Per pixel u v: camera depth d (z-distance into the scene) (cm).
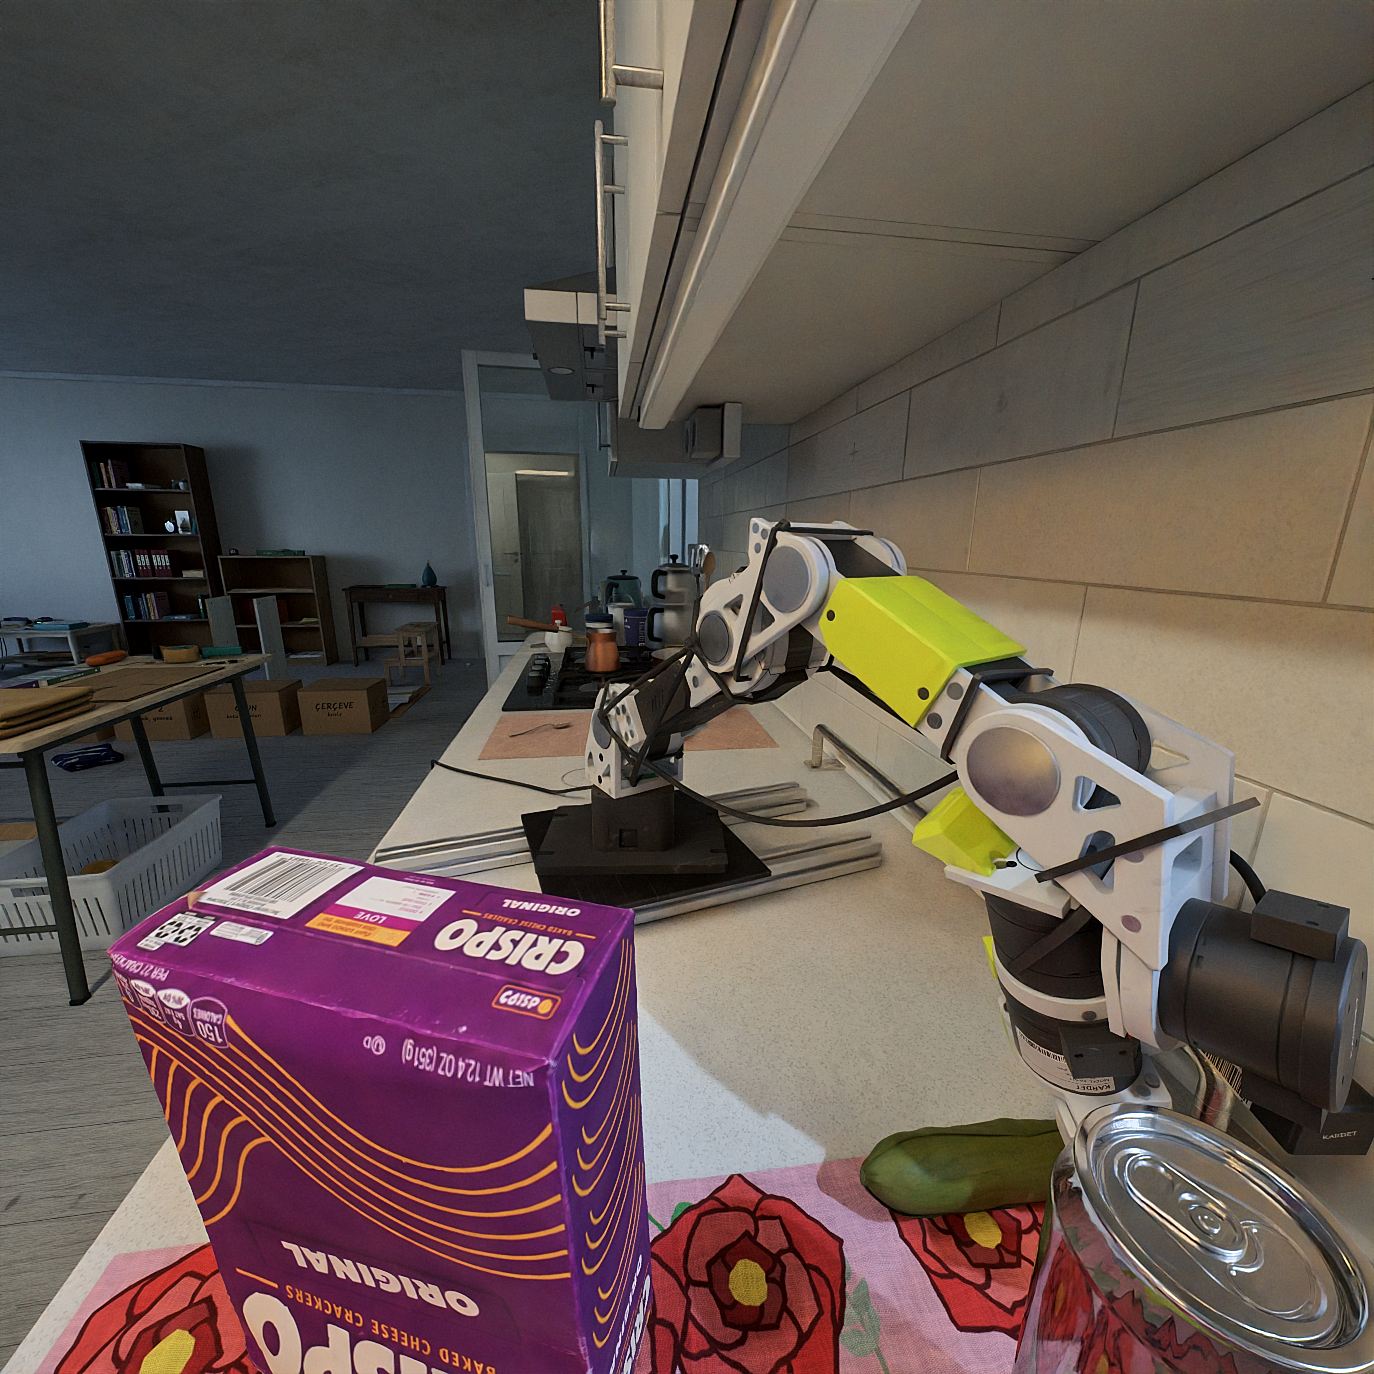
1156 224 38.3
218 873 221.6
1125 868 20.9
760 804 72.5
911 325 59.5
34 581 549.1
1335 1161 30.2
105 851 216.7
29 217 260.5
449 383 533.6
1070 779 21.9
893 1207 28.7
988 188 36.4
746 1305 26.5
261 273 313.9
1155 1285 13.4
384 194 240.5
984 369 55.6
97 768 319.9
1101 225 40.5
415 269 307.5
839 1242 29.0
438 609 576.0
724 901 55.8
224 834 250.7
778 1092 36.9
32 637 512.7
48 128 203.3
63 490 534.9
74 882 172.0
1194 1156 16.6
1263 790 33.0
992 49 26.2
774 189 31.6
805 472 103.6
